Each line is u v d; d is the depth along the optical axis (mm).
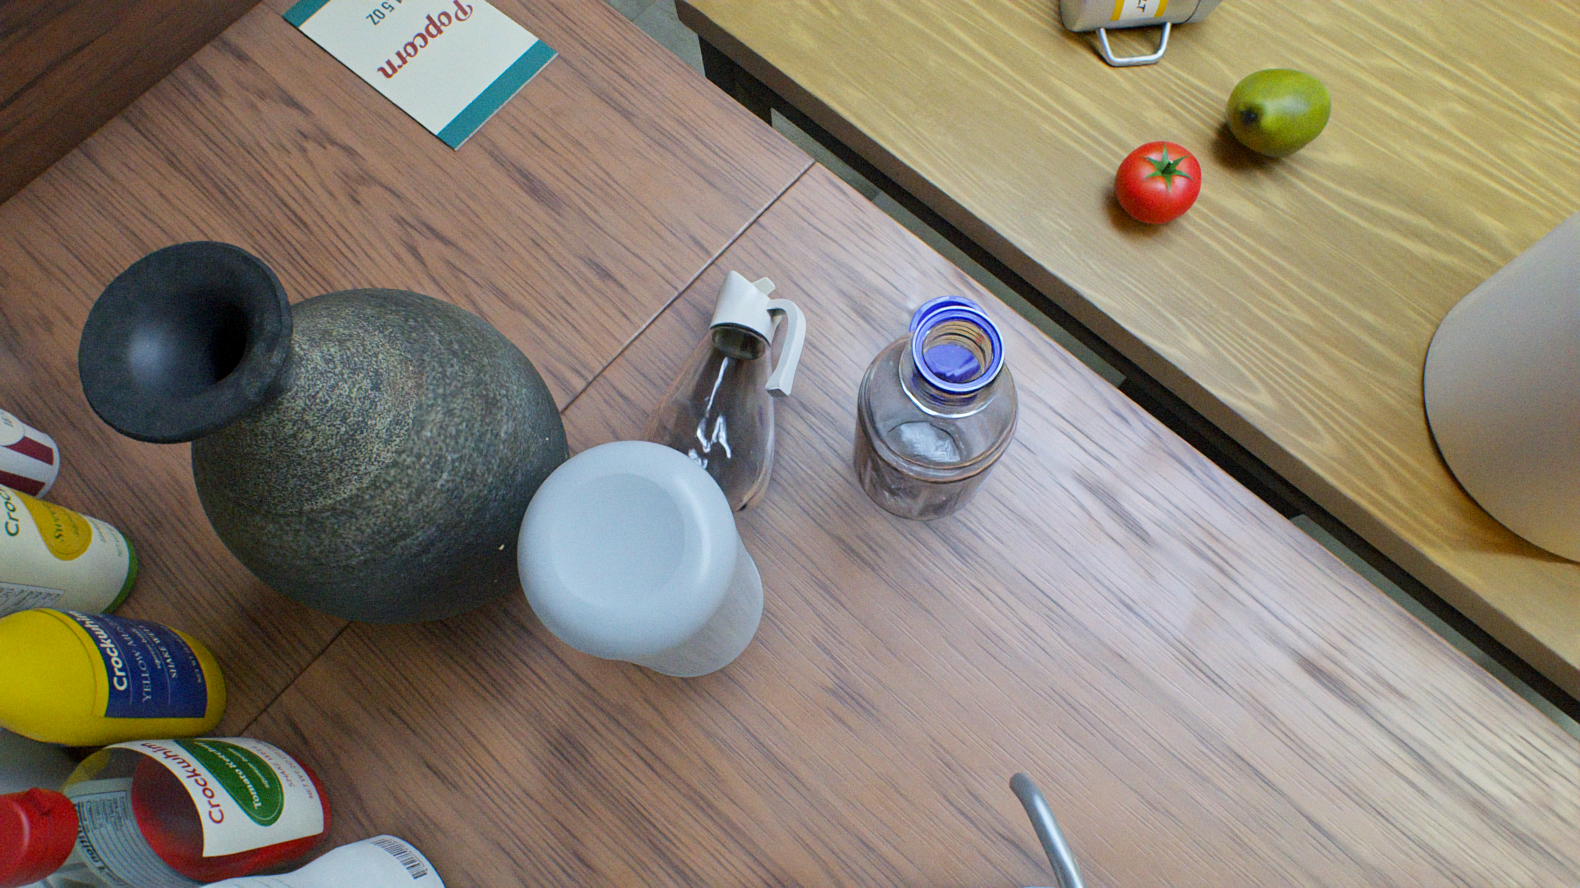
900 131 680
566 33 677
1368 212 650
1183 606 541
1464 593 578
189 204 642
